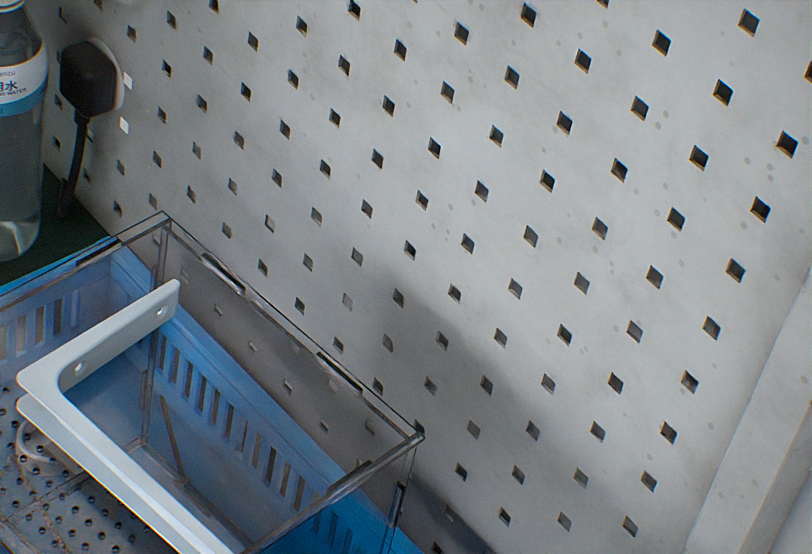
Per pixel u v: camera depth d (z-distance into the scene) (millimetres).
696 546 934
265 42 1086
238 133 1147
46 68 1205
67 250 1315
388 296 1087
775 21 783
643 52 850
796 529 944
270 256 1173
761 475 877
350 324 1130
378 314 1102
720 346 884
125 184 1286
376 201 1060
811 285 807
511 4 908
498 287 1001
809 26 770
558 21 886
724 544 917
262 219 1163
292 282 1164
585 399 980
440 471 1114
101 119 1278
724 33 808
